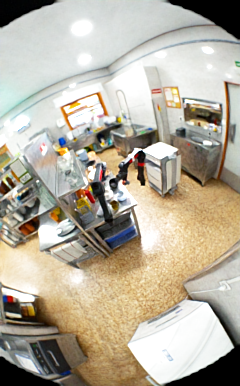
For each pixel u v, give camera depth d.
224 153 1.624
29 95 2.715
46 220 1.488
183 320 0.407
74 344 0.647
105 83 3.574
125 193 1.345
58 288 1.527
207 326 0.270
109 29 0.670
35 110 3.273
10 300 0.897
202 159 1.766
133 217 1.445
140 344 0.351
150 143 3.285
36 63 1.082
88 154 2.582
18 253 2.256
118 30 0.723
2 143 3.298
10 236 2.256
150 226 1.945
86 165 2.197
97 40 1.013
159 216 2.019
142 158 1.179
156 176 2.064
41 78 1.936
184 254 1.426
